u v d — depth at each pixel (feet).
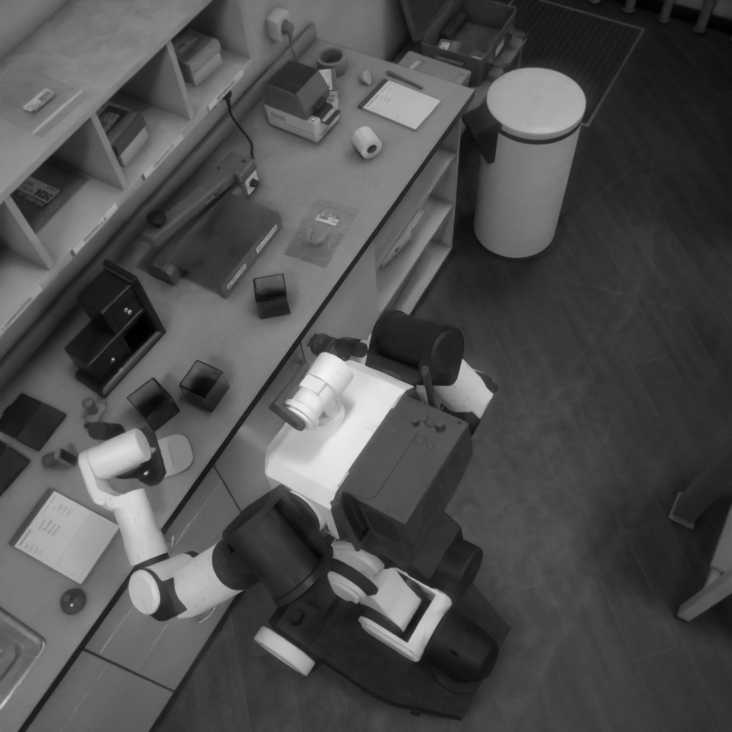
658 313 9.665
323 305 6.469
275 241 6.809
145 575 4.203
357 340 5.714
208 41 5.732
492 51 9.725
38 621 5.196
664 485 8.493
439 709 6.947
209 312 6.452
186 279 6.649
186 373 6.155
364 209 6.941
